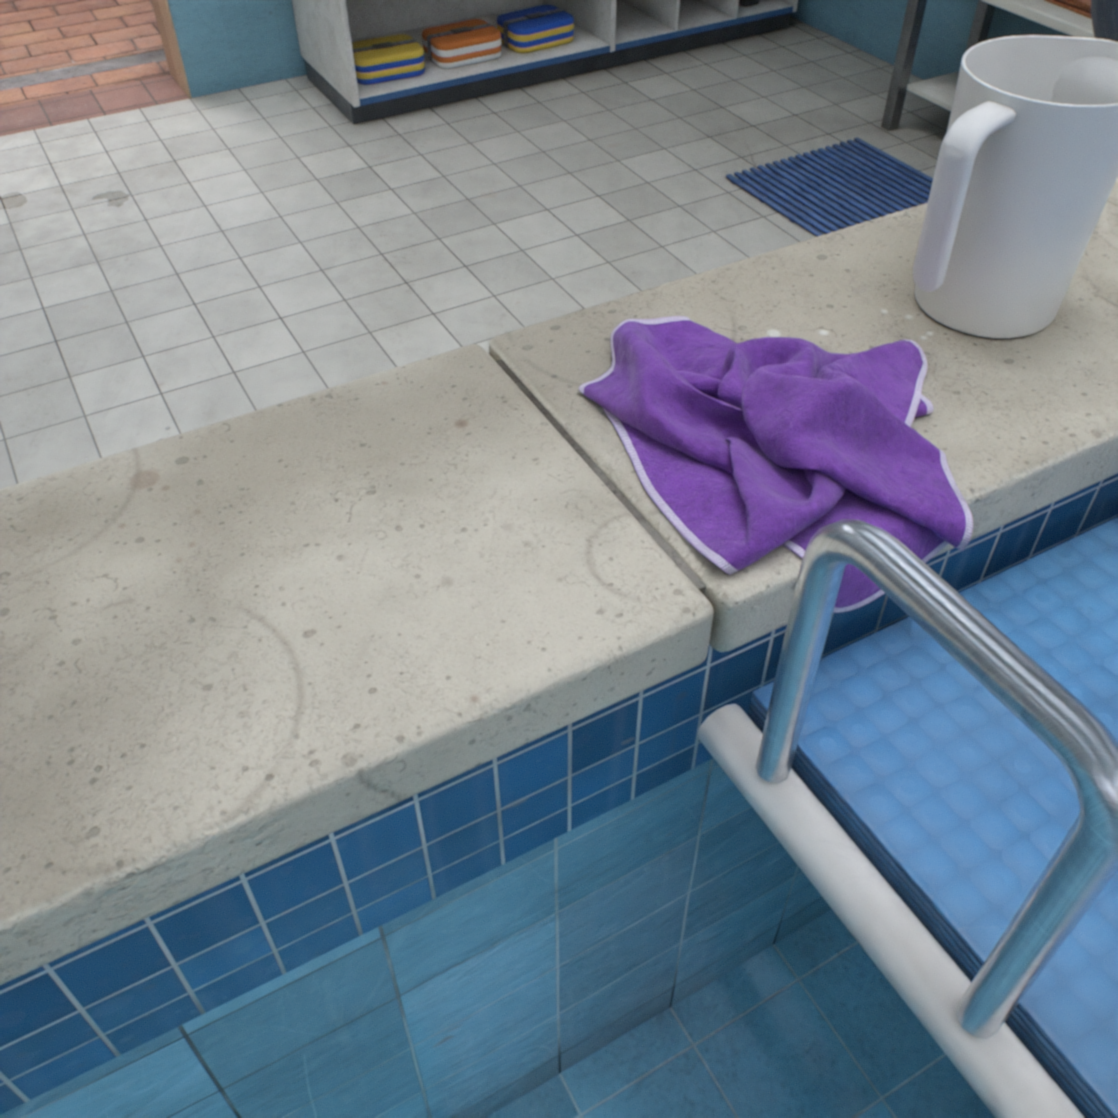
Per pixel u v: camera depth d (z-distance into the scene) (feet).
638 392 2.133
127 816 1.562
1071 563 2.353
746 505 1.925
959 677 2.128
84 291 7.898
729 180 9.099
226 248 8.338
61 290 7.911
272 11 10.312
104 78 10.826
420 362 2.379
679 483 2.050
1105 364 2.349
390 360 7.233
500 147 9.601
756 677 2.224
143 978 1.813
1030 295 2.330
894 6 10.624
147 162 9.437
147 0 12.521
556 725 1.828
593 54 10.613
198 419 6.784
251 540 1.975
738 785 2.022
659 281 7.935
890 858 1.867
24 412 6.850
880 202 8.706
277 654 1.779
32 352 7.335
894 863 1.860
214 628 1.821
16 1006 1.688
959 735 2.029
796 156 9.343
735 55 11.134
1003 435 2.175
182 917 1.757
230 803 1.576
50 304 7.773
